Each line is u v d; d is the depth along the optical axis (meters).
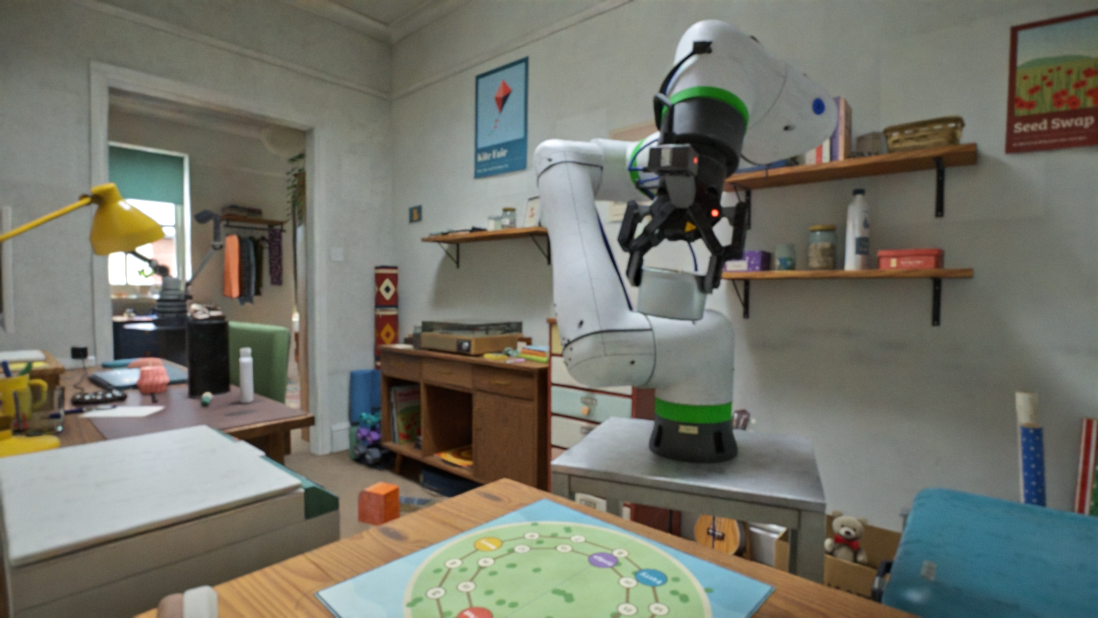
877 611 0.489
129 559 0.535
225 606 0.491
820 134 0.655
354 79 3.252
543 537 0.639
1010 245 1.450
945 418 1.563
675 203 0.573
